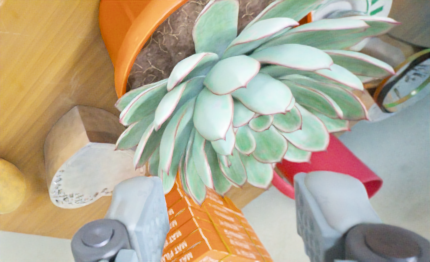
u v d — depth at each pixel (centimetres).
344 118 17.3
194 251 32.9
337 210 6.7
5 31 23.3
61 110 29.6
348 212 6.6
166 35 17.7
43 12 23.2
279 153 18.0
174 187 37.3
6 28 23.2
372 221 6.4
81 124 27.7
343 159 38.0
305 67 12.2
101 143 26.6
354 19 12.9
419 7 35.3
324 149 17.5
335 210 6.7
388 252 5.5
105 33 22.7
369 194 40.2
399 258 5.3
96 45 26.3
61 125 29.4
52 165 28.1
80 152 26.5
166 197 37.4
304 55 12.4
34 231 41.0
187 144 18.2
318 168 38.6
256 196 54.2
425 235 40.5
